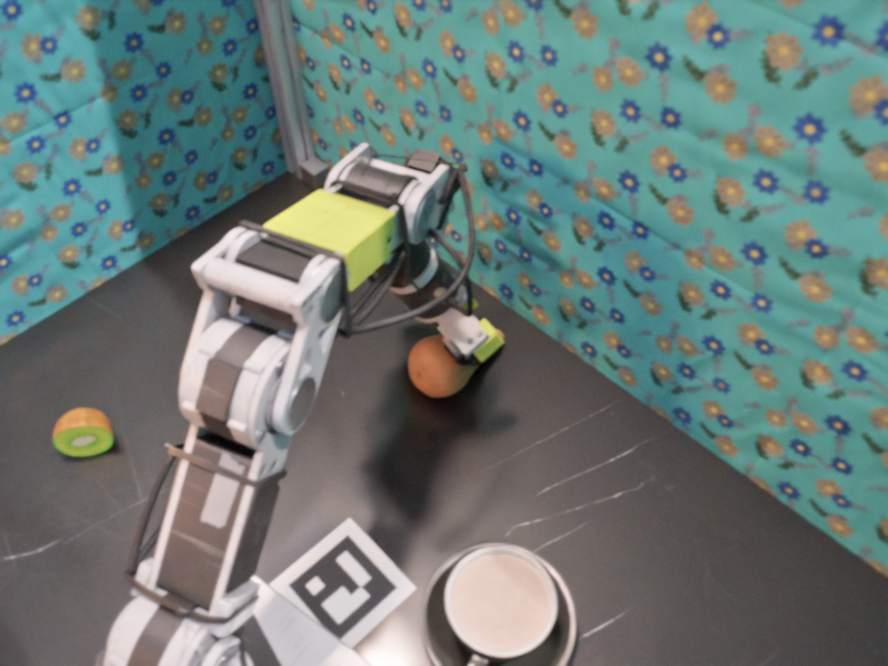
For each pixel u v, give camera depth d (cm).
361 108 91.6
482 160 80.7
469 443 82.1
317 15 87.1
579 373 87.4
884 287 55.7
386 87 85.5
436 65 77.3
